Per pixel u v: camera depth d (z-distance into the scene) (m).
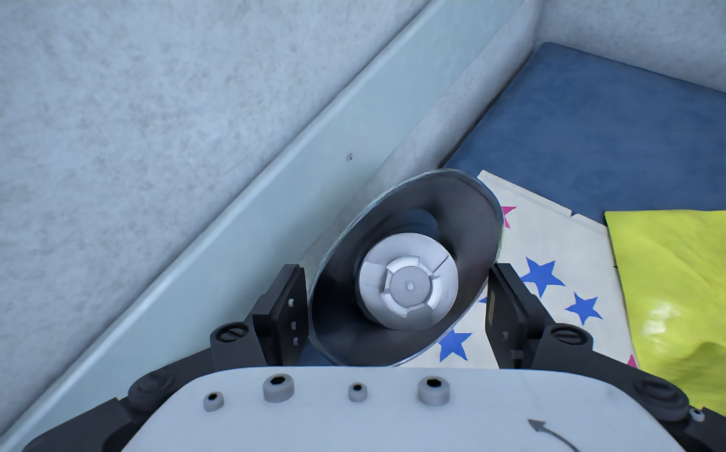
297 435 0.064
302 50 0.277
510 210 0.493
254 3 0.230
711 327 0.392
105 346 0.251
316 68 0.297
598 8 0.583
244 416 0.070
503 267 0.141
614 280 0.432
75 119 0.186
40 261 0.206
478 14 0.436
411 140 0.491
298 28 0.265
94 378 0.255
